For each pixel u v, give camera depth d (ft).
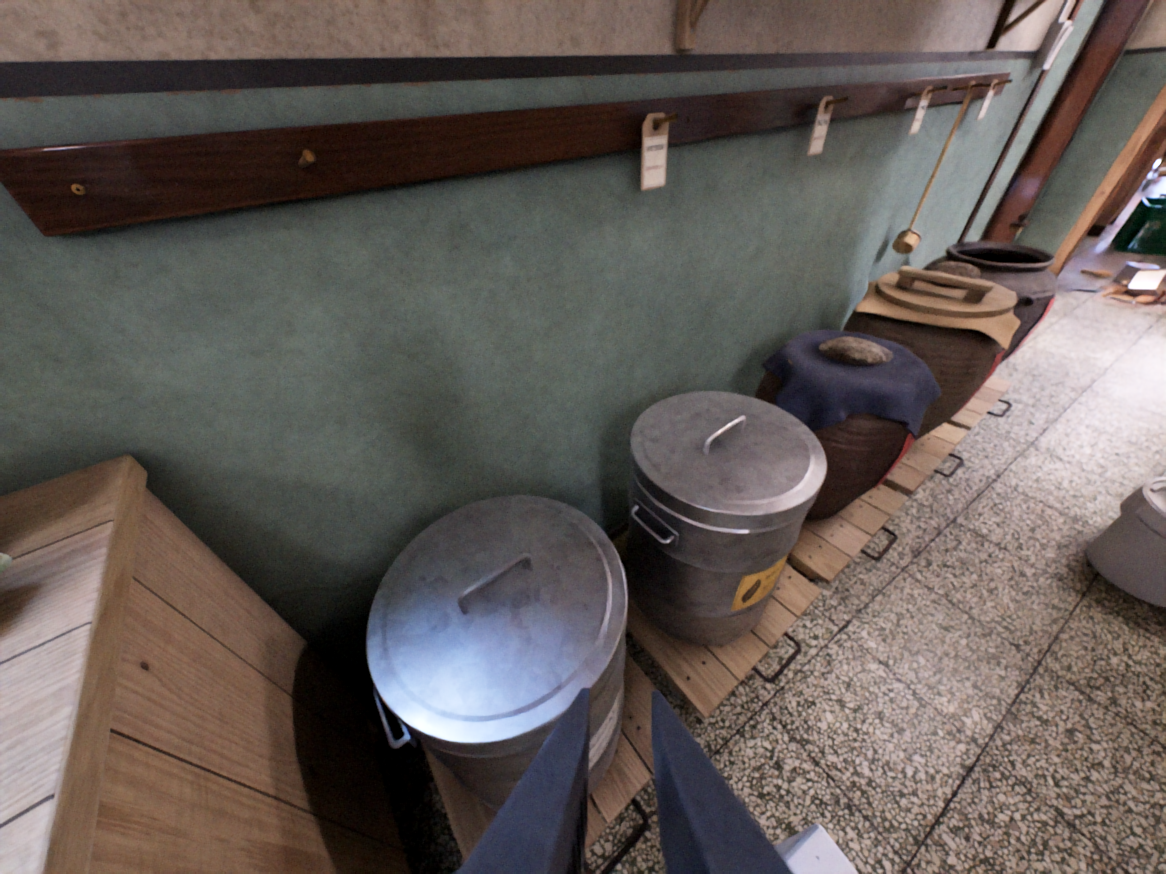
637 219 2.363
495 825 0.175
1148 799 2.545
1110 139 7.110
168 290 1.347
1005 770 2.688
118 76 1.096
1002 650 3.246
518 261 2.043
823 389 2.941
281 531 1.973
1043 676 3.092
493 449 2.543
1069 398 5.660
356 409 1.909
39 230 1.107
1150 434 5.026
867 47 2.856
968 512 4.285
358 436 1.978
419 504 2.399
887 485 4.237
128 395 1.411
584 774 0.224
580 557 1.923
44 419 1.318
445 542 2.034
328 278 1.598
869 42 2.844
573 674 1.533
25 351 1.226
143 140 1.138
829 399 2.911
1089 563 3.771
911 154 3.982
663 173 2.139
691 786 0.194
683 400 2.863
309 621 2.326
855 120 3.172
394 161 1.501
